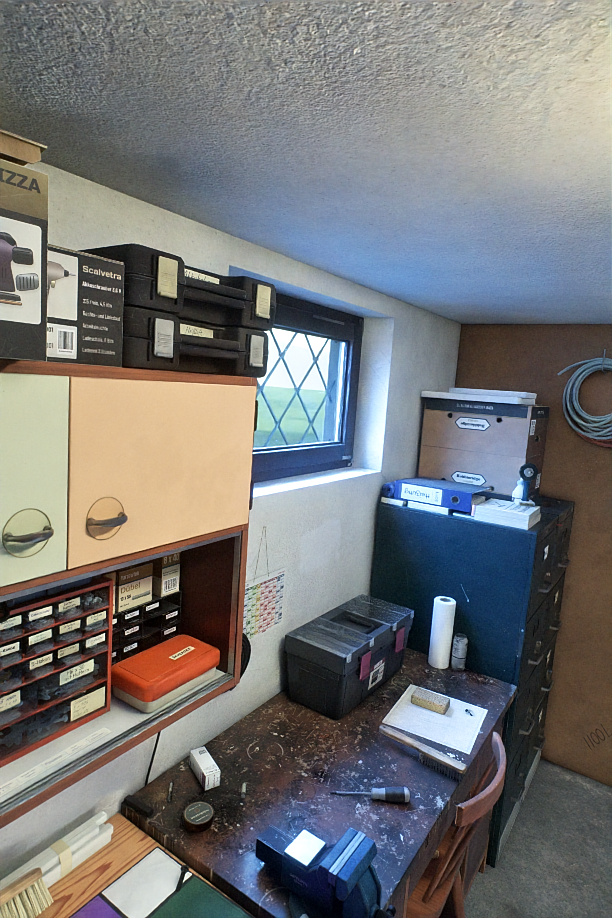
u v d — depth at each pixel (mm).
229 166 963
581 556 2640
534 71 621
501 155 842
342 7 538
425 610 2223
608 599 2588
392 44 590
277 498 1744
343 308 2094
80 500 778
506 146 811
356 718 1763
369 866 1087
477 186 974
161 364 903
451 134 786
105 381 786
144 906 1119
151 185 1089
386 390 2292
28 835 1165
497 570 2050
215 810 1349
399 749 1626
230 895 1157
